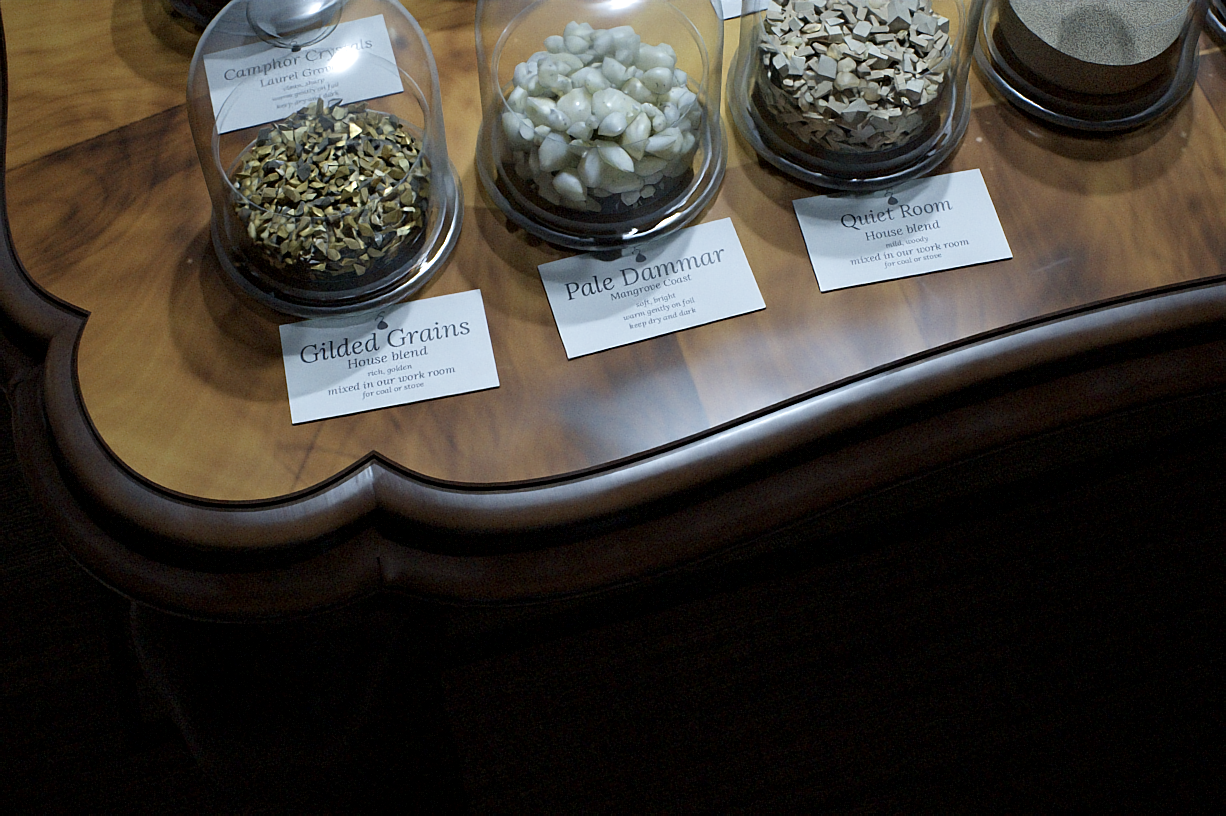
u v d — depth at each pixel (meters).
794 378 0.712
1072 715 1.458
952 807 1.422
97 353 0.717
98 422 0.703
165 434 0.700
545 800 1.426
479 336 0.719
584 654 1.485
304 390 0.708
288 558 0.692
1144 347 0.735
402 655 0.823
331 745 0.820
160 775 1.434
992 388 0.726
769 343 0.719
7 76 0.785
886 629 1.494
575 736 1.451
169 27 0.797
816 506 0.715
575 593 0.700
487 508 0.689
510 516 0.689
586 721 1.457
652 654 1.485
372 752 0.855
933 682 1.472
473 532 0.690
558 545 0.697
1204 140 0.768
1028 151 0.764
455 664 1.479
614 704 1.464
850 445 0.716
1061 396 0.732
